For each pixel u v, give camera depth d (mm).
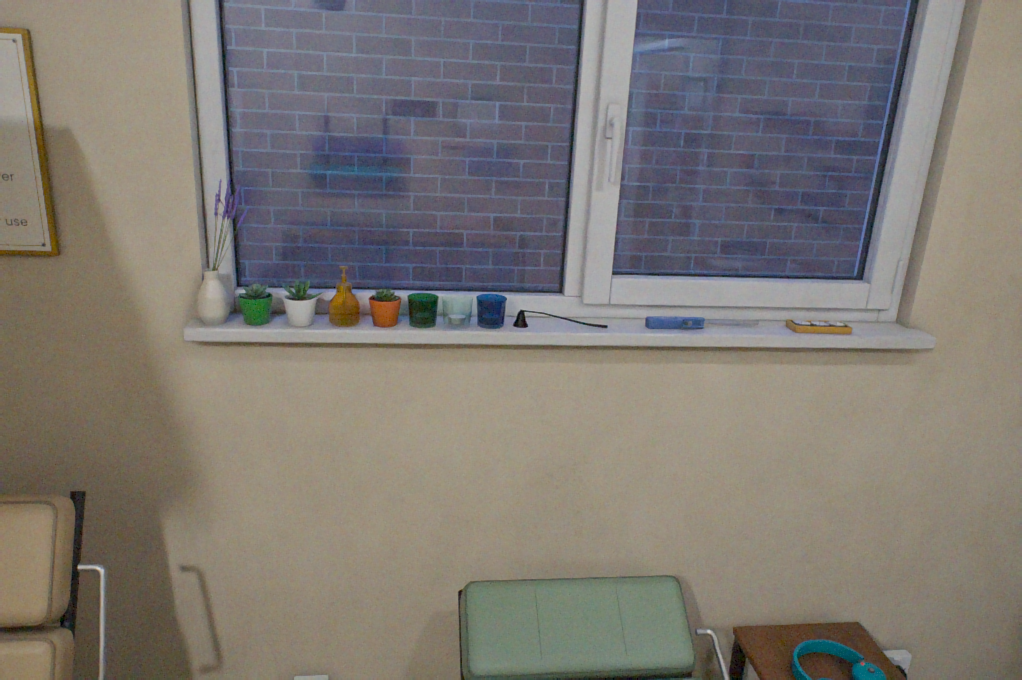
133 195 1496
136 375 1611
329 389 1671
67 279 1532
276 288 1656
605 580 1748
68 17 1386
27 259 1511
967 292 1778
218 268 1604
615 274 1726
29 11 1376
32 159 1441
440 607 1885
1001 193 1709
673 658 1650
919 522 1974
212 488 1713
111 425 1639
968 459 1929
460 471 1772
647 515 1870
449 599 1881
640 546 1897
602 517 1857
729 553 1935
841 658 1802
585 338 1628
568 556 1881
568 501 1832
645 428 1793
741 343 1675
